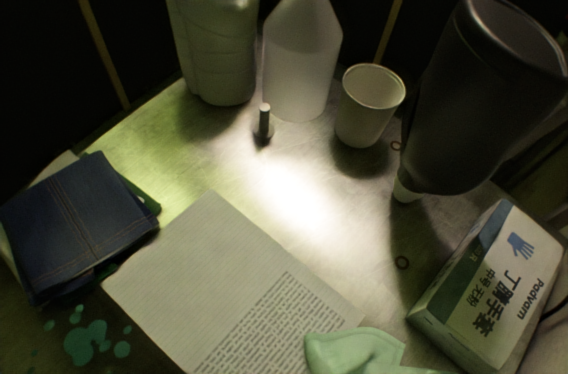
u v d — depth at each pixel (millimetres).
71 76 1474
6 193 1563
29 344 404
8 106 1309
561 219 573
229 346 425
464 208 534
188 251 470
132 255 461
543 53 259
